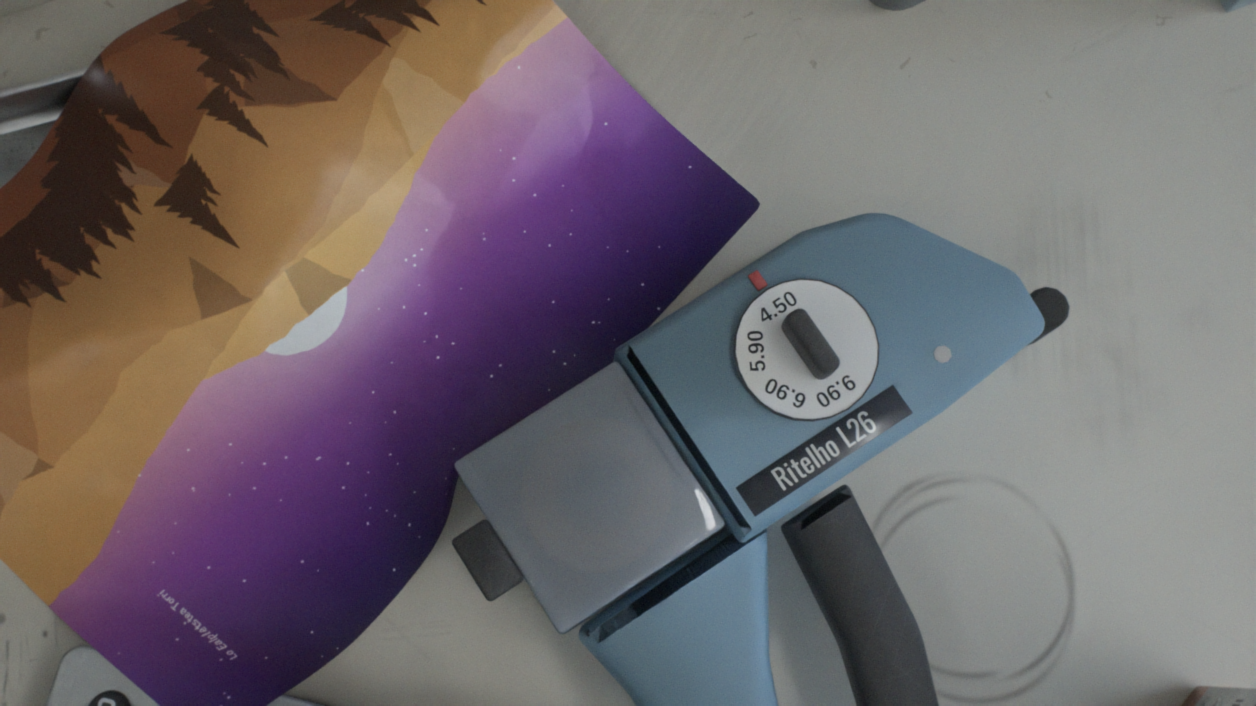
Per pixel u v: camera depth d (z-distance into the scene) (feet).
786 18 1.796
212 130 1.660
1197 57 1.800
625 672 1.511
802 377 1.544
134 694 1.549
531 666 1.622
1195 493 1.687
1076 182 1.762
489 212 1.724
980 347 1.566
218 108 1.663
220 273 1.618
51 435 1.619
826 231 1.591
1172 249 1.748
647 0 1.795
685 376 1.549
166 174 1.665
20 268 1.654
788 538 1.590
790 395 1.540
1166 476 1.690
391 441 1.668
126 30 1.765
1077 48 1.798
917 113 1.775
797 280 1.567
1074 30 1.803
